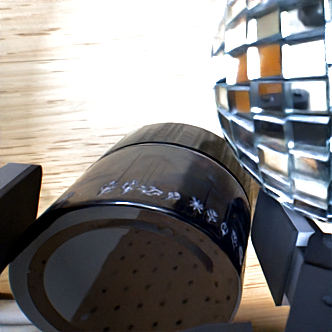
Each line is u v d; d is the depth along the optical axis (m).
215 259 0.089
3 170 0.085
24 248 0.083
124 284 0.091
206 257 0.088
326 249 0.081
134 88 0.119
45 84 0.116
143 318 0.096
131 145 0.109
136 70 0.116
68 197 0.085
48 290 0.089
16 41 0.110
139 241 0.086
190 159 0.105
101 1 0.107
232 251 0.091
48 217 0.080
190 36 0.113
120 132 0.125
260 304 0.165
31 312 0.091
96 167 0.099
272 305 0.166
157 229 0.084
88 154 0.127
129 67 0.116
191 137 0.117
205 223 0.087
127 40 0.112
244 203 0.114
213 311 0.097
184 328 0.099
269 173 0.065
